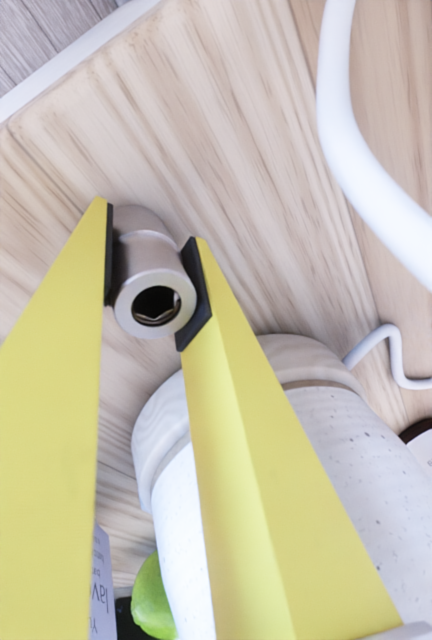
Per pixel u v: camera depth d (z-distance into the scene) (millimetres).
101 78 89
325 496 68
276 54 98
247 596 57
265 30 94
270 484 63
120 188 105
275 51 97
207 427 78
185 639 108
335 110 60
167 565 119
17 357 54
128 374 148
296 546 58
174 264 86
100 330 65
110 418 160
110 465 180
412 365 221
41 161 94
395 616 59
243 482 64
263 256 136
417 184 140
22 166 94
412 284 175
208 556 67
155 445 137
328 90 65
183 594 109
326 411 125
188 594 107
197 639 102
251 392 76
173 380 146
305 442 75
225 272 134
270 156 114
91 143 96
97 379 58
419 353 215
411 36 107
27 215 101
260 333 160
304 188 124
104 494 193
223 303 93
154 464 139
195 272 99
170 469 131
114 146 98
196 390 86
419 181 139
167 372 155
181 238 120
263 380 81
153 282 82
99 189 103
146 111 95
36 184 97
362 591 59
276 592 53
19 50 690
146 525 228
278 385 82
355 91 111
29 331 57
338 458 110
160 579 218
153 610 211
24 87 454
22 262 108
